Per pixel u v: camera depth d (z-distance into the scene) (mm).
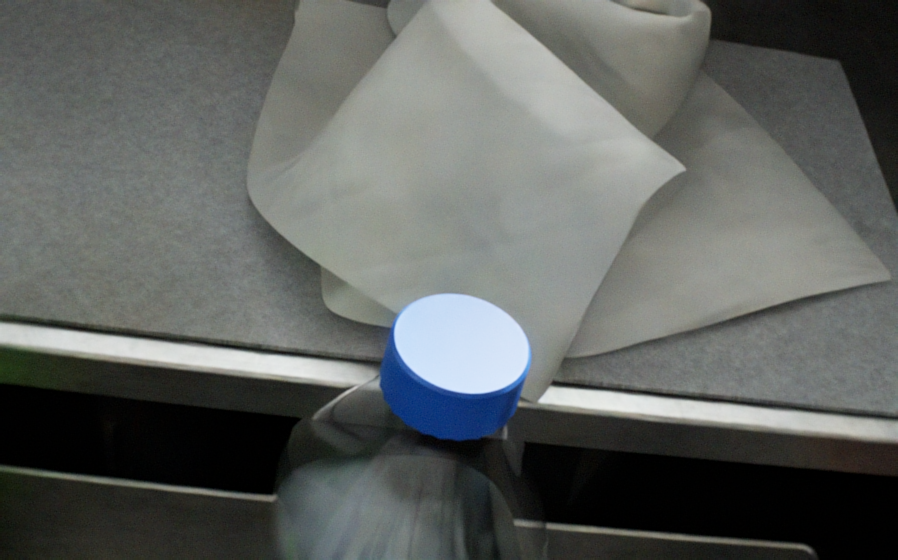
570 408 493
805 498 940
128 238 507
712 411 503
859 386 522
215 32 602
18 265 487
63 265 491
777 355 526
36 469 505
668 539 538
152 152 541
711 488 932
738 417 503
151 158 539
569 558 545
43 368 473
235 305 493
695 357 517
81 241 501
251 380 479
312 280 509
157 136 548
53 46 576
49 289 482
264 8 621
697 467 943
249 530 528
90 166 529
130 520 523
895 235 591
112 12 599
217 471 870
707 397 507
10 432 860
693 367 513
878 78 681
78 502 516
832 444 509
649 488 923
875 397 519
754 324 535
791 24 700
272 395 484
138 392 482
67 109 550
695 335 525
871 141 641
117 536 530
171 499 515
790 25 699
